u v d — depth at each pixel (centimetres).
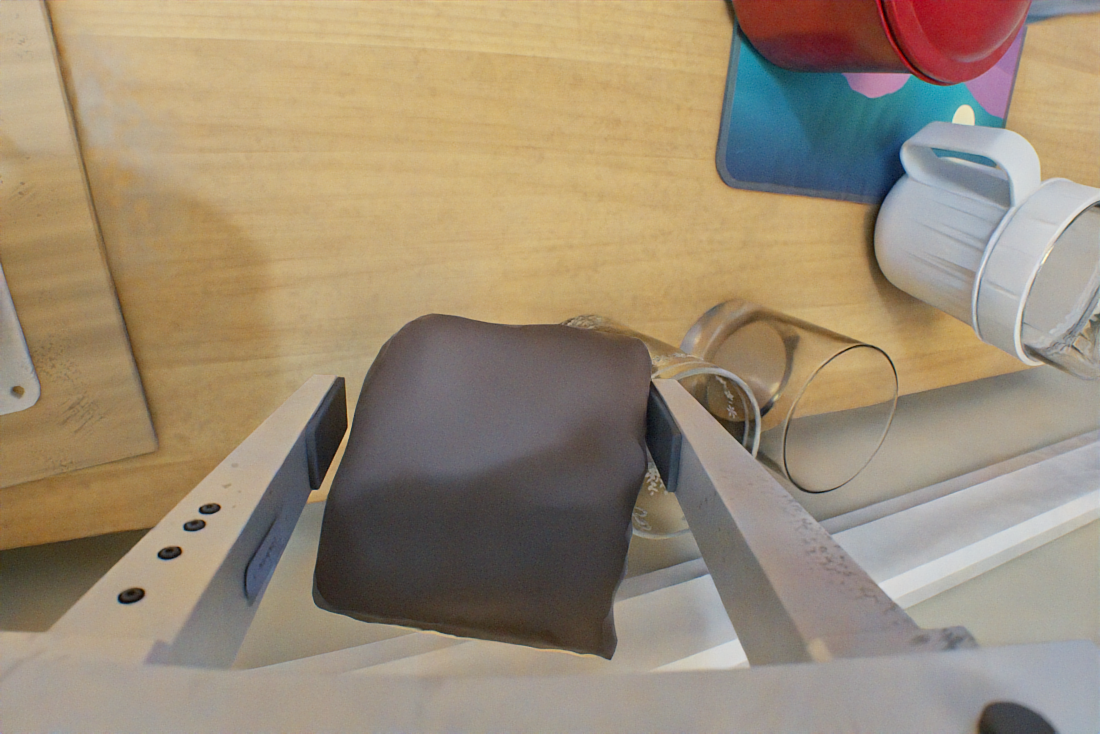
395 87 29.5
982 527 35.3
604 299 37.6
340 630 28.7
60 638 7.5
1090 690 5.6
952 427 52.1
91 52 24.1
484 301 34.6
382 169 30.4
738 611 10.9
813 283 44.0
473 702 5.6
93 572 30.5
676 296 39.6
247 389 30.9
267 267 29.6
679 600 29.9
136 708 5.2
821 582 9.6
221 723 5.2
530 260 35.0
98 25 23.9
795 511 11.5
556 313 36.6
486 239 33.6
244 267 29.2
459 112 31.0
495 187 32.9
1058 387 62.2
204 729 5.1
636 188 36.2
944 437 50.3
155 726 5.1
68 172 24.3
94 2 23.6
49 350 25.9
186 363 29.3
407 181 31.1
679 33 34.3
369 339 32.7
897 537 35.0
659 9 33.5
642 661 25.7
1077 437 49.6
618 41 33.1
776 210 40.8
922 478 44.0
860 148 41.7
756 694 5.7
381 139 29.9
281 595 30.4
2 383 25.1
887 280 47.2
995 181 37.4
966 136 36.2
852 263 45.1
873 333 48.3
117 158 25.7
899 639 8.1
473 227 33.1
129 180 26.1
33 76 22.8
